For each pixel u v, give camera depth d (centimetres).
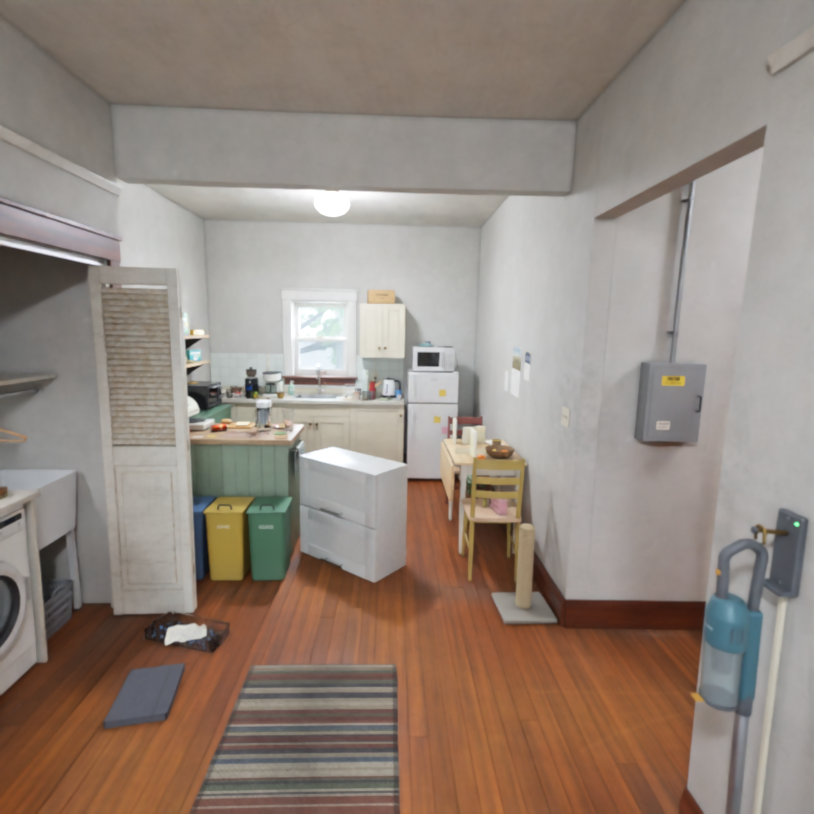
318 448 569.5
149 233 453.6
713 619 134.2
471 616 307.3
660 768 205.7
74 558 302.4
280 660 264.4
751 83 151.4
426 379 552.5
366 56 226.2
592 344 273.4
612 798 192.2
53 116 236.3
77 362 292.4
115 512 291.5
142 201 441.0
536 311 362.5
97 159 270.4
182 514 294.1
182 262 524.7
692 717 232.8
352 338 605.7
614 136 241.5
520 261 409.8
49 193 233.3
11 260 282.8
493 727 223.4
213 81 253.1
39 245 229.2
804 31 129.9
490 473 382.2
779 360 137.7
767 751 141.1
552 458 322.5
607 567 294.2
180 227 519.3
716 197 263.1
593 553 292.6
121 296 274.2
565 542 297.4
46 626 290.4
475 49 219.1
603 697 243.2
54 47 227.9
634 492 287.4
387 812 183.8
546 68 234.0
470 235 592.3
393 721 224.8
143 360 280.8
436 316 606.1
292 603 317.9
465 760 206.4
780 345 137.5
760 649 143.8
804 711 129.4
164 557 297.9
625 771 203.7
